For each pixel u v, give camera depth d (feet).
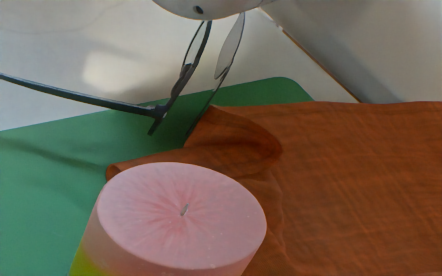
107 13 2.173
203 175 1.457
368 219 1.889
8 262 1.696
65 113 1.962
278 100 2.064
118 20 2.164
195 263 1.351
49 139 1.890
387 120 2.105
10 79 1.822
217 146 1.893
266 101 2.056
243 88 2.070
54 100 1.980
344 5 2.329
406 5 2.368
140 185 1.424
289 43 2.213
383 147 2.033
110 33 2.133
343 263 1.810
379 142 2.041
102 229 1.369
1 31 2.081
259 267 1.721
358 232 1.864
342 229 1.862
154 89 2.047
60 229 1.759
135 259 1.351
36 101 1.970
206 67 2.115
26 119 1.935
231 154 1.889
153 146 1.923
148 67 2.086
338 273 1.793
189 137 1.884
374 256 1.833
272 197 1.839
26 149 1.865
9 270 1.686
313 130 2.018
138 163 1.832
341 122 2.049
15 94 1.972
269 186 1.847
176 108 2.000
